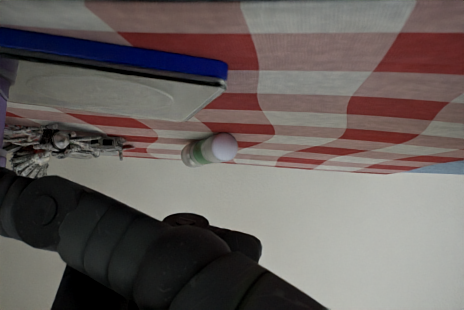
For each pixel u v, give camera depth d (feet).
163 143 0.973
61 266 1.552
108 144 0.903
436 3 0.272
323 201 1.557
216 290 0.316
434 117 0.557
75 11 0.322
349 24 0.309
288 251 1.543
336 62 0.386
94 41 0.375
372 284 1.528
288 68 0.411
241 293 0.313
